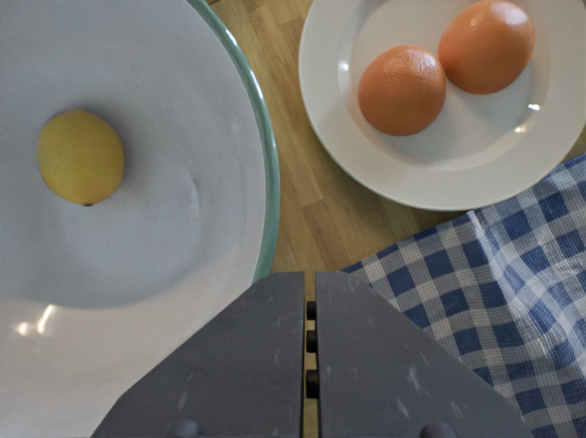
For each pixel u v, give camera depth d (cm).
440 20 28.9
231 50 16.2
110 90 25.9
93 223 28.4
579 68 27.1
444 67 28.2
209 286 23.9
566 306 27.5
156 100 25.8
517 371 26.6
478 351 27.7
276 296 9.7
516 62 25.8
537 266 28.0
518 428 5.3
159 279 27.7
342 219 29.1
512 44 25.1
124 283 27.9
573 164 28.4
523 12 25.5
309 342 8.6
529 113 27.8
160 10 18.6
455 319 28.1
